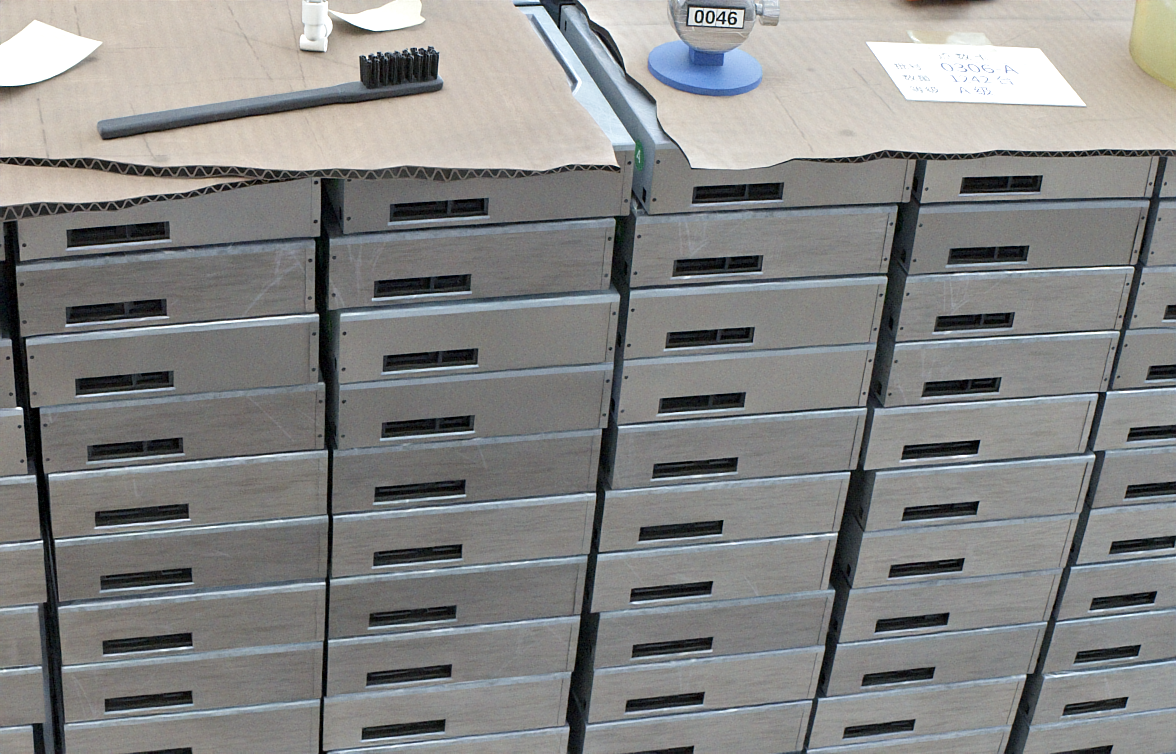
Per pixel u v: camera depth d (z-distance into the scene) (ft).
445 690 4.031
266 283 3.438
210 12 3.682
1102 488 3.875
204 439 3.627
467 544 3.818
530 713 4.092
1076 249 3.521
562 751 4.160
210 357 3.517
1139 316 3.623
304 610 3.869
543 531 3.816
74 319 3.454
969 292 3.563
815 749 4.237
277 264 3.418
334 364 3.584
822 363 3.643
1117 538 3.964
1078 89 3.458
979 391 3.707
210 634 3.883
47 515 4.023
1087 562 3.994
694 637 4.012
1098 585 4.031
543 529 3.814
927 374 3.667
